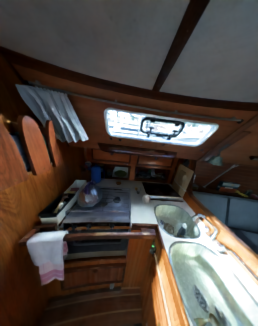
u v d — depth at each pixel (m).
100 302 0.896
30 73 0.444
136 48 0.290
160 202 0.941
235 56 0.298
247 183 1.581
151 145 0.769
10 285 0.552
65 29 0.283
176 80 0.389
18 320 0.657
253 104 0.525
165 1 0.211
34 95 0.416
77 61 0.371
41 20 0.281
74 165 0.902
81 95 0.470
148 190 1.048
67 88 0.472
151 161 1.168
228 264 0.578
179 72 0.352
